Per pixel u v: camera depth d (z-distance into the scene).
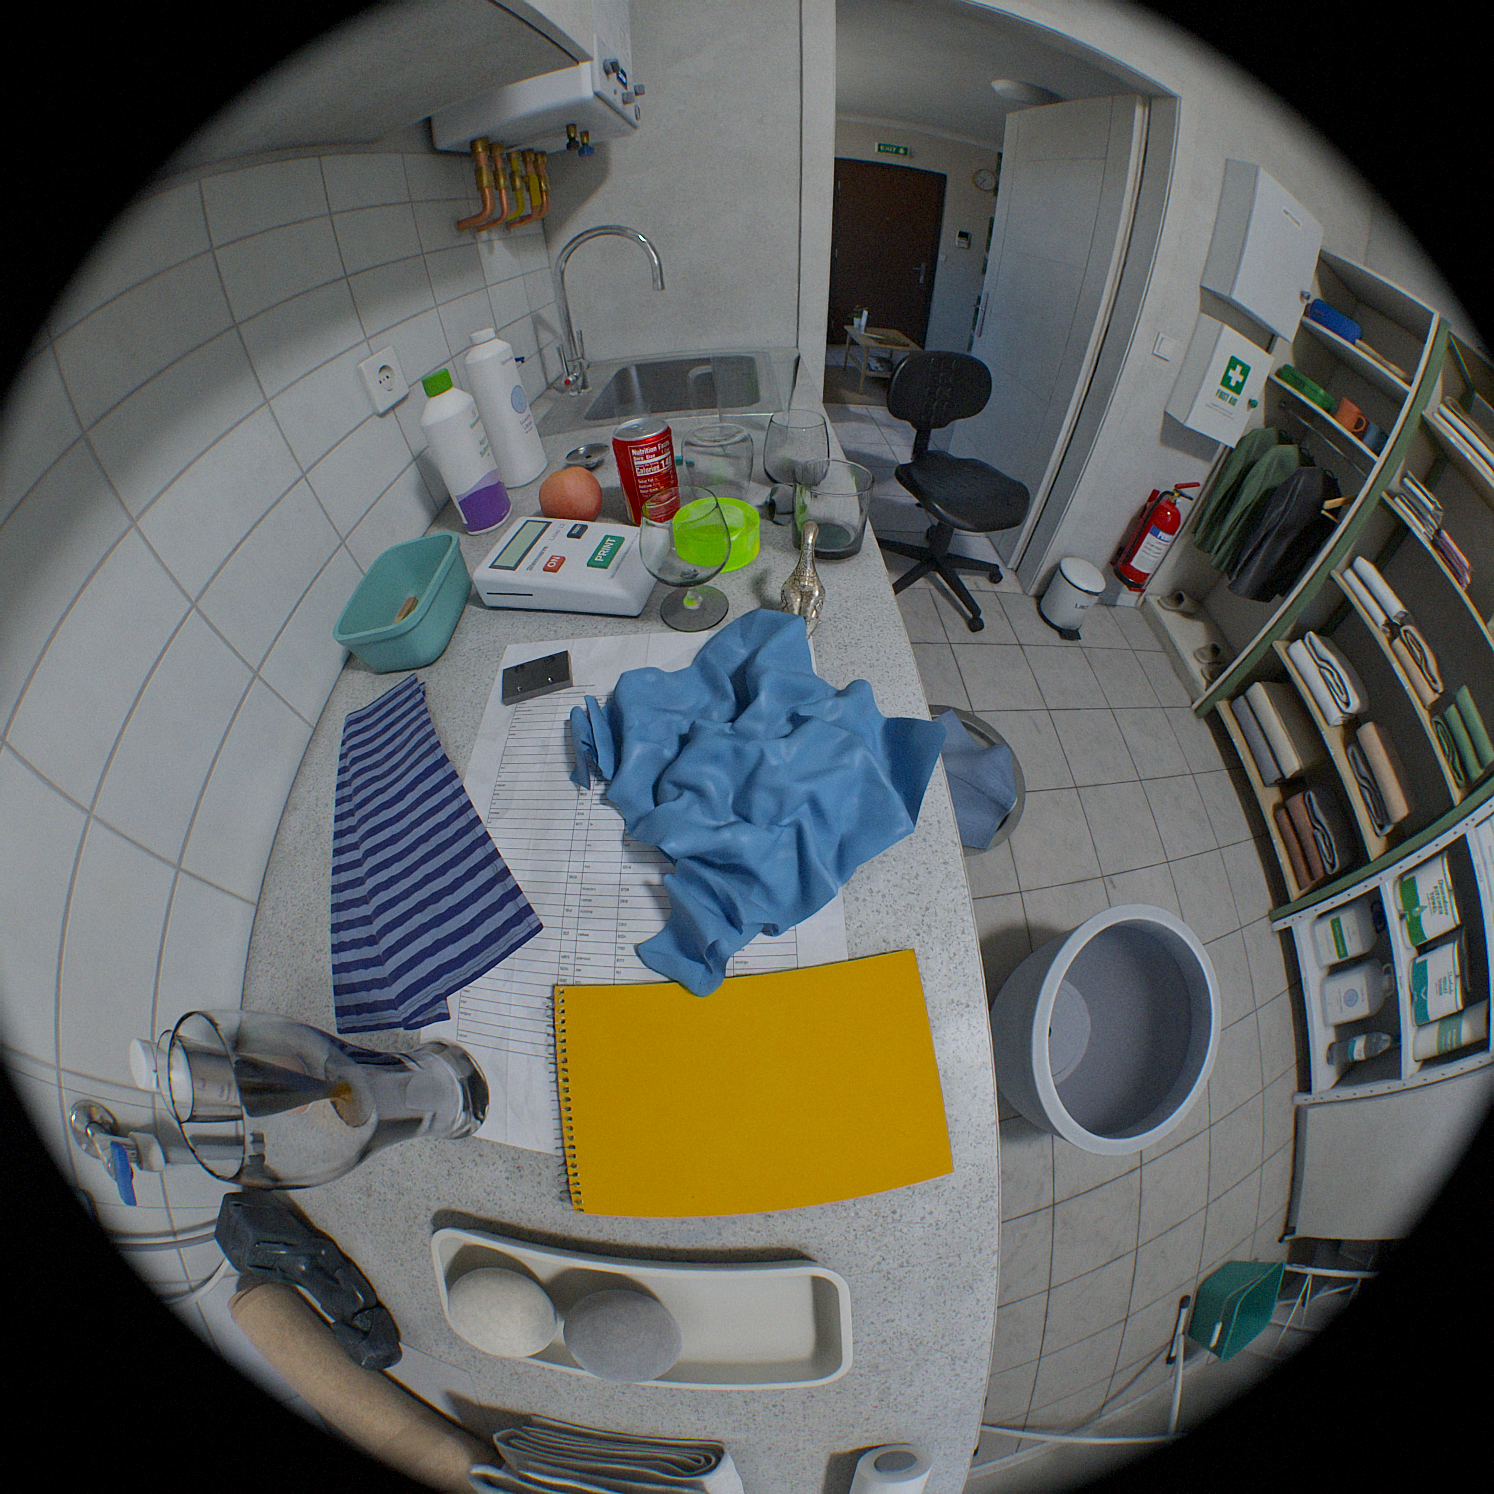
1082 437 1.227
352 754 0.354
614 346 0.996
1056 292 1.037
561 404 0.818
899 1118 0.217
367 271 0.286
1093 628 1.695
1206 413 0.879
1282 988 0.842
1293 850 0.951
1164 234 0.507
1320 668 0.886
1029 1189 0.709
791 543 0.506
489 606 0.461
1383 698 0.727
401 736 0.372
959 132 1.769
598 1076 0.231
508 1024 0.254
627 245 0.757
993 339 1.546
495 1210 0.179
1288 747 1.014
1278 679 1.250
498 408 0.506
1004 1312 0.492
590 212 0.662
